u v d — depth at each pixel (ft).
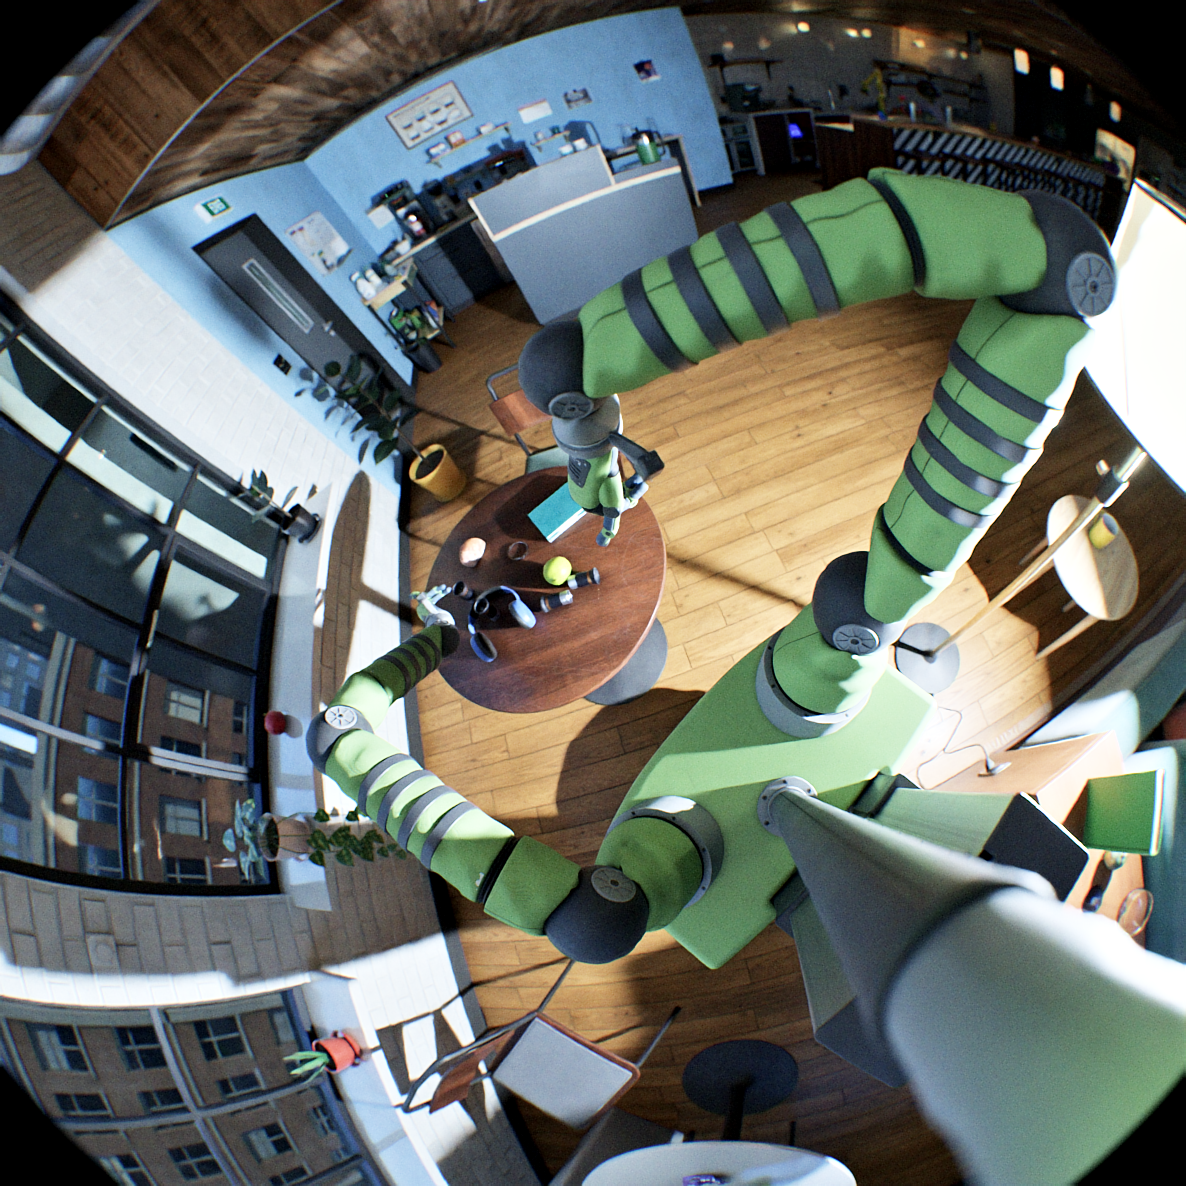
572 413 0.981
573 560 3.543
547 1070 2.504
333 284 7.639
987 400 0.613
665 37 5.239
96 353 1.991
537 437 7.980
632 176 6.292
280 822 2.920
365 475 7.359
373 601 6.516
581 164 5.886
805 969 0.806
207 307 3.776
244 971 1.998
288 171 5.791
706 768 1.940
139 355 2.654
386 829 1.385
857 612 1.282
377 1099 1.803
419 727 6.319
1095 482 3.705
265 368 5.091
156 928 1.490
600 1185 1.175
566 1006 3.961
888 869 0.299
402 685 2.166
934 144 5.202
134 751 2.248
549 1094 2.350
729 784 1.872
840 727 1.758
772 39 5.803
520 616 3.241
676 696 5.226
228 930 2.144
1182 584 2.395
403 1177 1.203
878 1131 1.615
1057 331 0.386
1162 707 1.398
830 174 8.188
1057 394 0.478
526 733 5.713
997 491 0.726
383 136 6.964
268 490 4.481
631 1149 2.189
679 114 8.186
